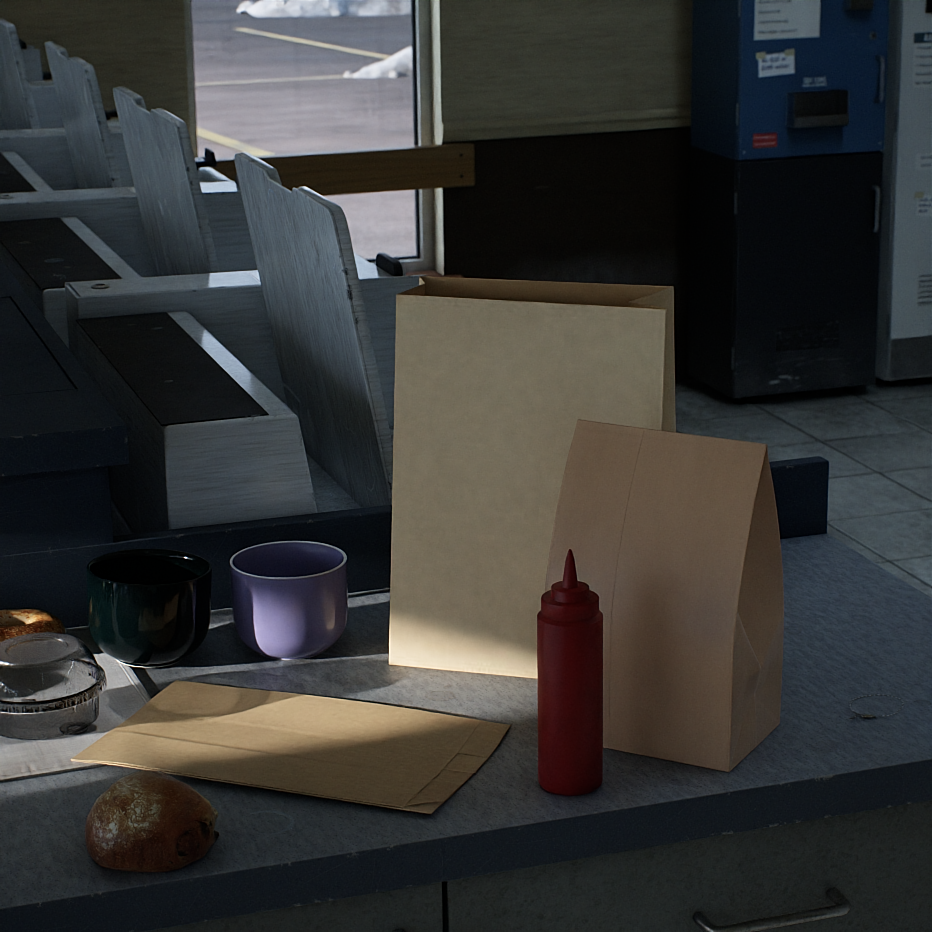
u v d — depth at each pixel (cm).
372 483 259.1
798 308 660.4
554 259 673.2
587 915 196.1
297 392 285.8
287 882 182.0
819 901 203.5
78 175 421.4
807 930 203.9
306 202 251.9
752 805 194.3
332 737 204.8
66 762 200.3
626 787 194.4
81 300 284.7
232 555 237.6
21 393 241.9
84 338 279.9
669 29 665.9
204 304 289.9
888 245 670.0
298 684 218.0
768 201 648.4
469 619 219.3
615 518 199.4
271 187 267.2
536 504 215.2
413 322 216.1
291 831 187.0
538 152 662.8
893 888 205.8
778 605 203.4
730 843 198.9
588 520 200.5
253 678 219.6
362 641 228.8
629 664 199.2
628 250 680.1
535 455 214.3
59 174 426.6
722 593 194.3
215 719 208.9
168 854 179.3
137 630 218.1
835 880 203.5
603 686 201.0
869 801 198.1
